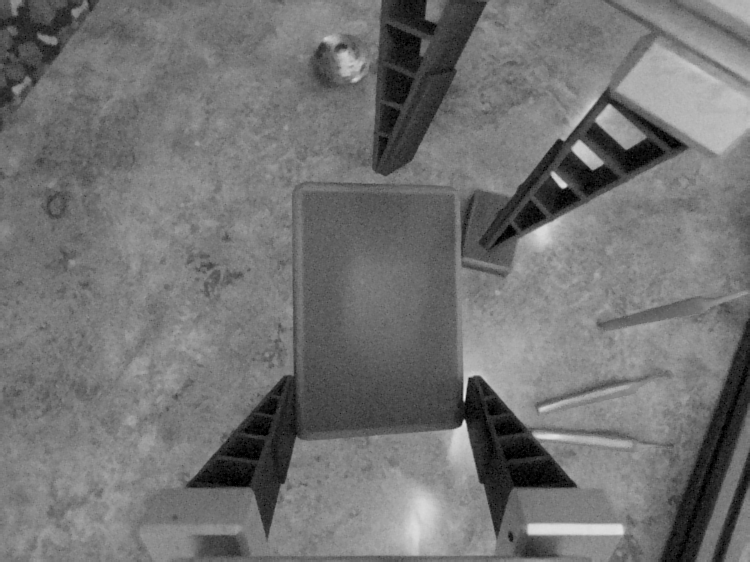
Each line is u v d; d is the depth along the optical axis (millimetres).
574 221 505
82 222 533
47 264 523
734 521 398
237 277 509
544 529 94
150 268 516
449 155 530
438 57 99
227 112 556
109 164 548
